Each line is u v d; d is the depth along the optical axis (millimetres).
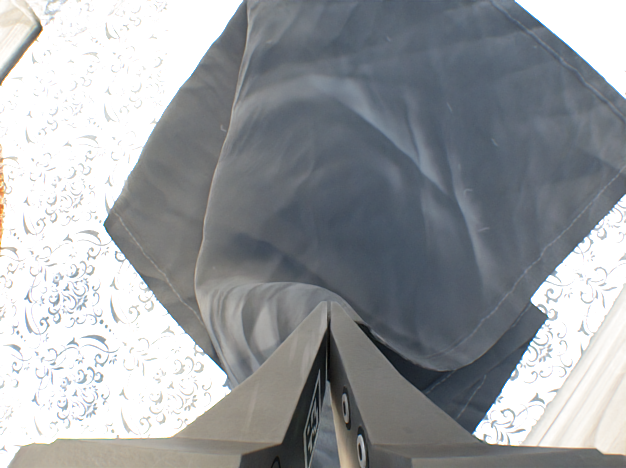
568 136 211
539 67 217
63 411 220
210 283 196
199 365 216
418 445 67
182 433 71
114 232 226
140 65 249
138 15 256
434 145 215
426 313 188
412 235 193
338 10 227
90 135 246
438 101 221
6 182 249
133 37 254
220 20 246
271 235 204
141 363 219
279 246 204
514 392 196
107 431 216
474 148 216
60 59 259
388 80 223
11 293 236
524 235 206
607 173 205
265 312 152
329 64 218
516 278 199
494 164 213
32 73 260
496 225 208
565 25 221
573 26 220
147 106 244
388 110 215
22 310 233
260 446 62
